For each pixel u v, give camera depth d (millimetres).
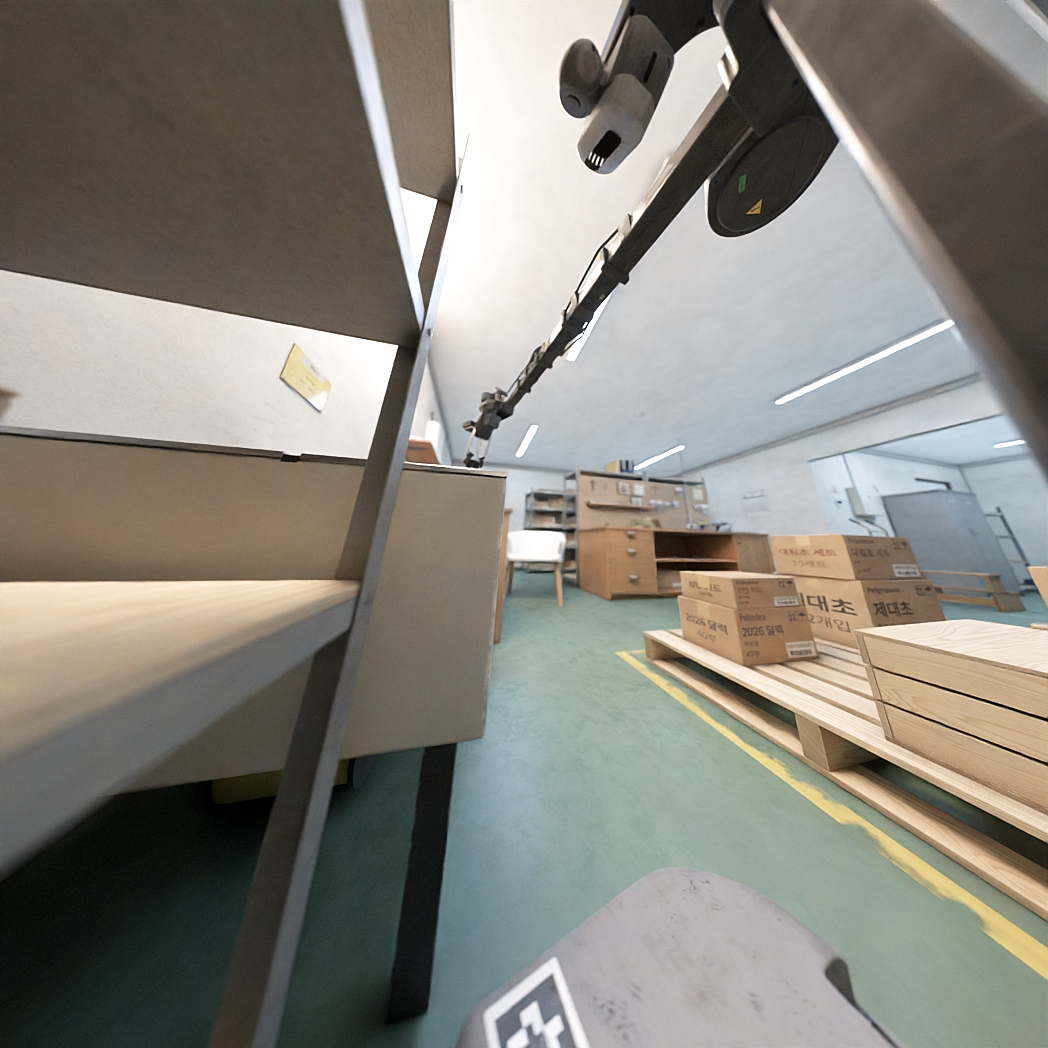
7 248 231
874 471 3883
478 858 372
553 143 1041
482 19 799
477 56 859
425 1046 232
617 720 677
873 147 136
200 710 94
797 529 3416
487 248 1416
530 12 786
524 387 776
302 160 173
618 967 204
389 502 262
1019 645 467
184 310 462
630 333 1953
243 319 571
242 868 354
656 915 234
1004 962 289
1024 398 90
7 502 256
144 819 412
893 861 381
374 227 209
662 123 985
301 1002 253
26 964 271
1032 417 88
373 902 324
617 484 3315
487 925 307
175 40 132
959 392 2358
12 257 238
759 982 199
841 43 157
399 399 314
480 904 325
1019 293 94
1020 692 374
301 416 785
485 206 1240
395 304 276
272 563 295
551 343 603
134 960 275
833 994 194
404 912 264
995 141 104
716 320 1824
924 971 281
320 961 278
